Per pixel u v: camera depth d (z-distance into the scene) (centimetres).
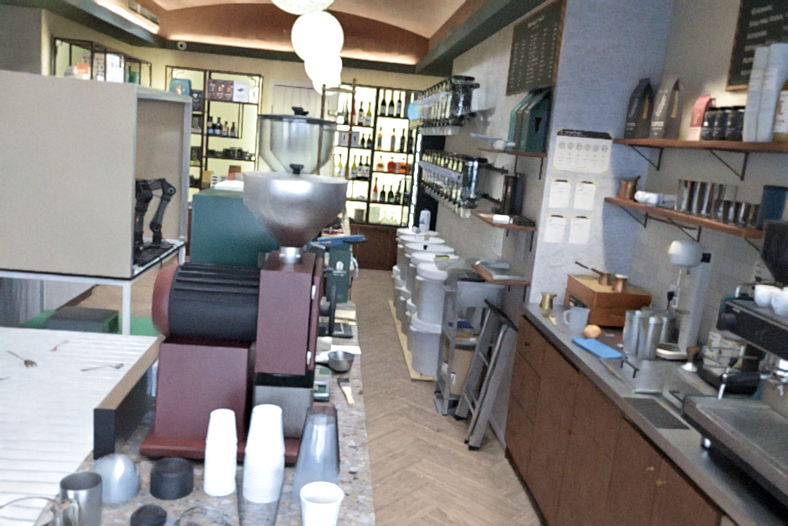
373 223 860.1
